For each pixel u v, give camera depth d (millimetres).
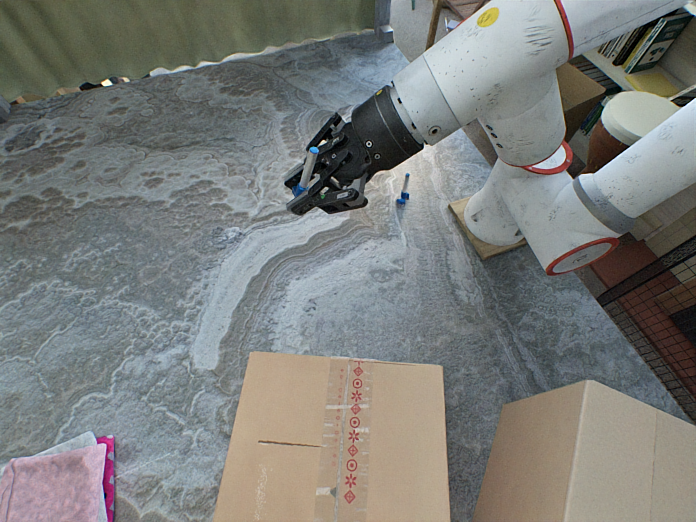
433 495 398
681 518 334
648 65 1654
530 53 278
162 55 1045
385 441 425
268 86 1056
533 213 592
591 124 1900
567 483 352
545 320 698
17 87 1001
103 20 920
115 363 645
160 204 829
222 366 645
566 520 333
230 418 602
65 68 993
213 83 1060
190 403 613
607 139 1385
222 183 864
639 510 337
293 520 386
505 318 699
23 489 510
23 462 523
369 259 762
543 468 406
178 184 860
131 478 557
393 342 672
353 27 1197
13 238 776
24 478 516
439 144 942
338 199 362
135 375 635
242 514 387
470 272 749
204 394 620
